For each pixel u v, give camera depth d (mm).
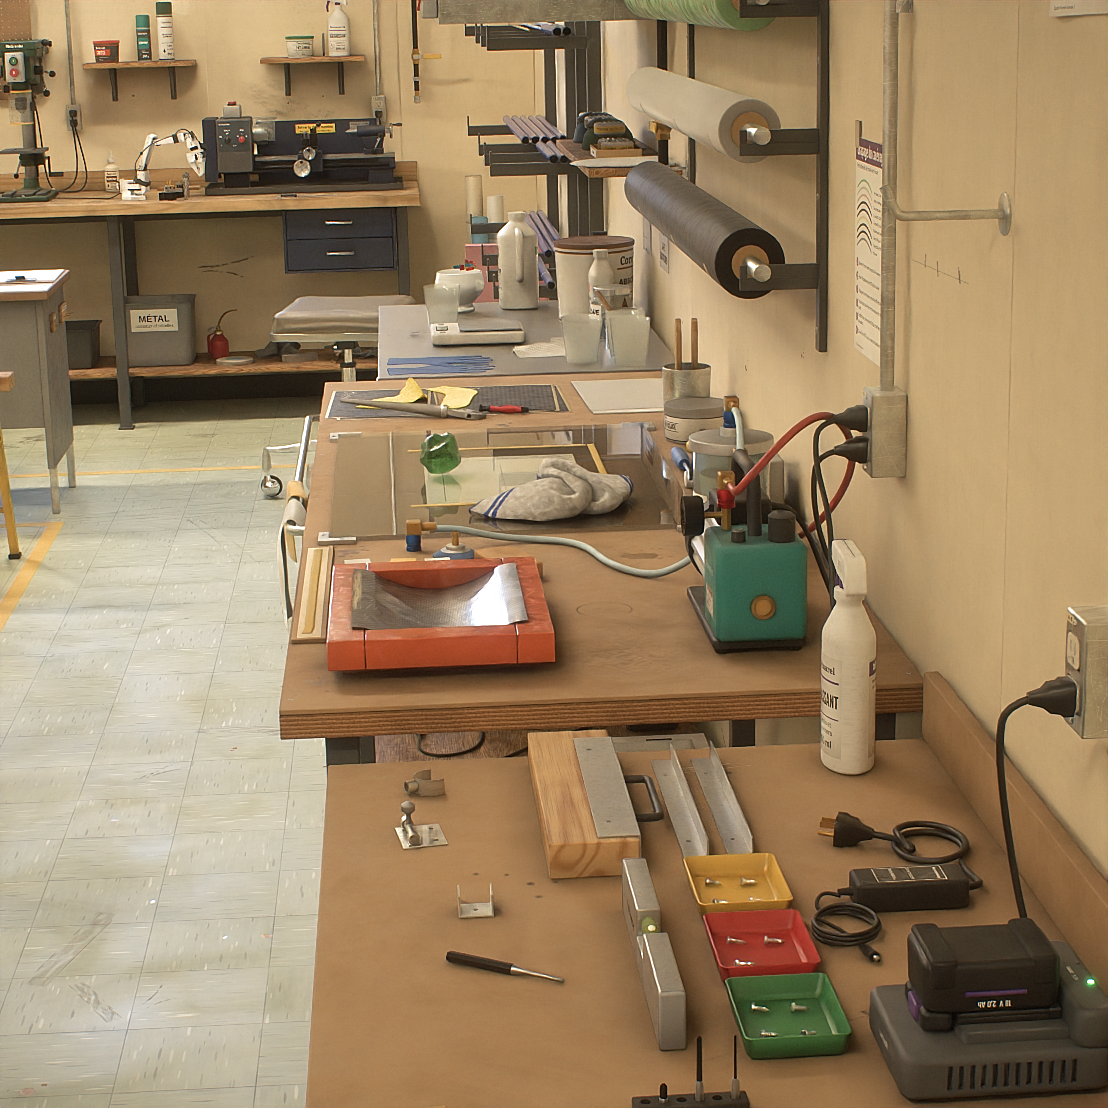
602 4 4741
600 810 2299
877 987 1879
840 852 2281
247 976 4029
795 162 3442
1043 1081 1764
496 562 3022
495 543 3352
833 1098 1781
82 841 4683
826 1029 1892
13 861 4581
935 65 2538
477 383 4679
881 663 2731
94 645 6079
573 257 5380
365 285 9577
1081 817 2094
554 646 2698
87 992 3975
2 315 7411
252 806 4865
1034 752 2245
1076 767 2104
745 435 3257
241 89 9342
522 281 5660
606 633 2881
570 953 2059
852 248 3041
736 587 2739
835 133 3124
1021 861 2203
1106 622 1913
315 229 8881
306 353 9224
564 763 2444
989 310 2351
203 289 9530
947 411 2550
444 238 9554
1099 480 2001
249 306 9562
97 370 9105
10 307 7407
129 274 9388
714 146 3348
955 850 2279
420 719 2618
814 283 3234
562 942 2082
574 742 2505
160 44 9137
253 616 6326
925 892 2128
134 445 8720
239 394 9644
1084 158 2006
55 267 9461
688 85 3742
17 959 4116
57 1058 3730
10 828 4763
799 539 2761
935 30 2531
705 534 2822
